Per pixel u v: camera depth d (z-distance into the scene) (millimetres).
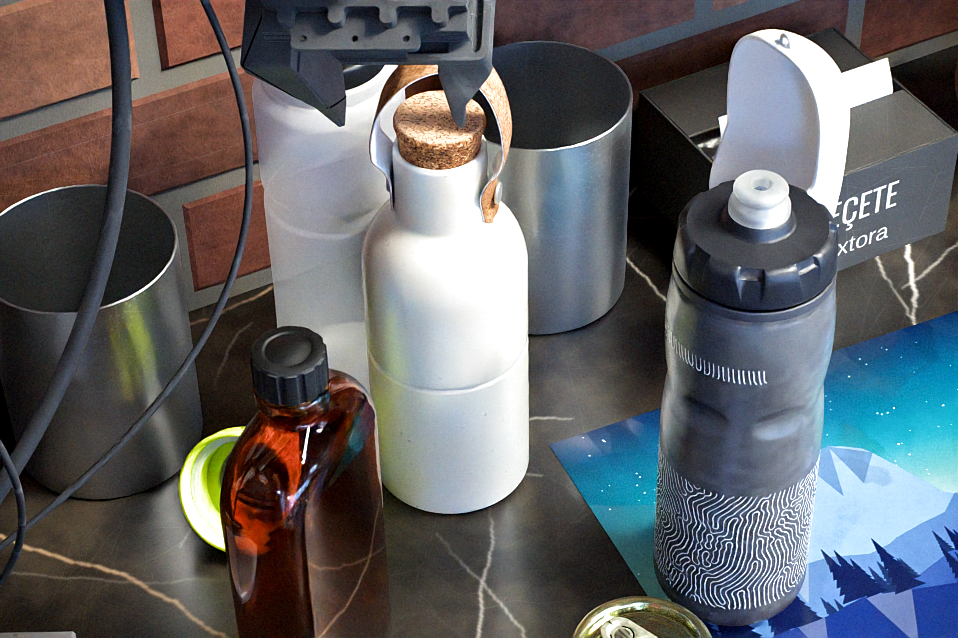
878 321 1201
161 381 1078
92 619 1052
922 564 1066
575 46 1180
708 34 1284
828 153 1043
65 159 1115
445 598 1057
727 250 895
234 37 1117
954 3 1371
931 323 1198
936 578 1059
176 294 1065
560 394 1163
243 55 845
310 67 863
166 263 1108
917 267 1235
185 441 1119
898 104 1234
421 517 1097
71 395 1059
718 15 1280
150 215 1094
